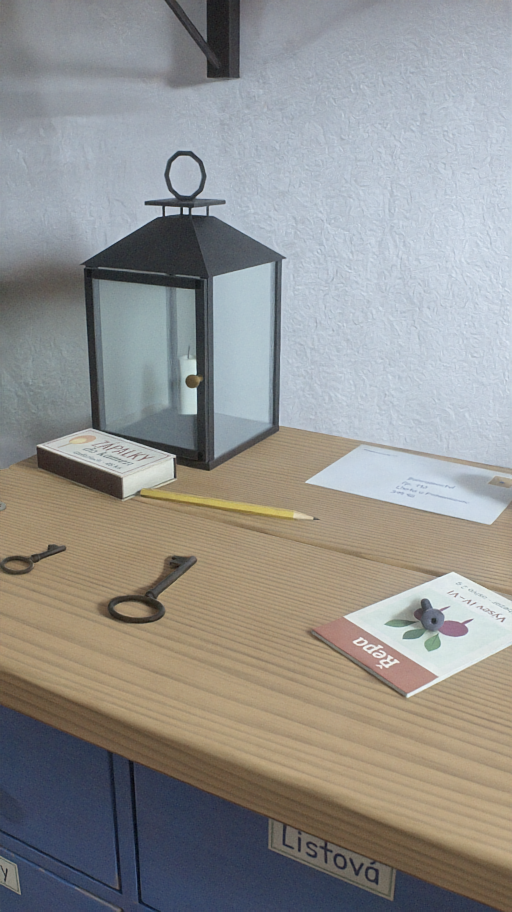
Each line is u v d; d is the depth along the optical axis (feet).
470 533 2.166
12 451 3.663
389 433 2.778
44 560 2.009
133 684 1.564
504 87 2.304
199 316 2.381
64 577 1.934
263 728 1.452
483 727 1.457
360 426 2.822
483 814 1.267
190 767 1.441
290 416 2.940
